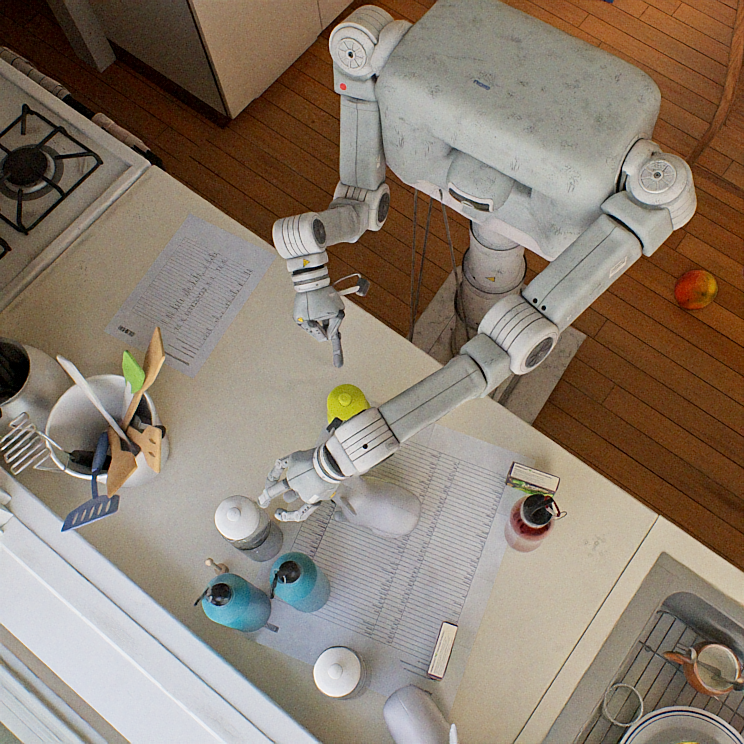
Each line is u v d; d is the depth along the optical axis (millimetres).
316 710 1409
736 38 2193
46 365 1504
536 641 1450
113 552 1510
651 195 1286
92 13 2876
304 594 1293
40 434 1406
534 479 1484
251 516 1313
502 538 1517
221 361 1649
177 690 1314
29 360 1453
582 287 1275
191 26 2486
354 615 1467
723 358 2629
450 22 1386
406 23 1426
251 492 1550
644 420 2553
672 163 1292
